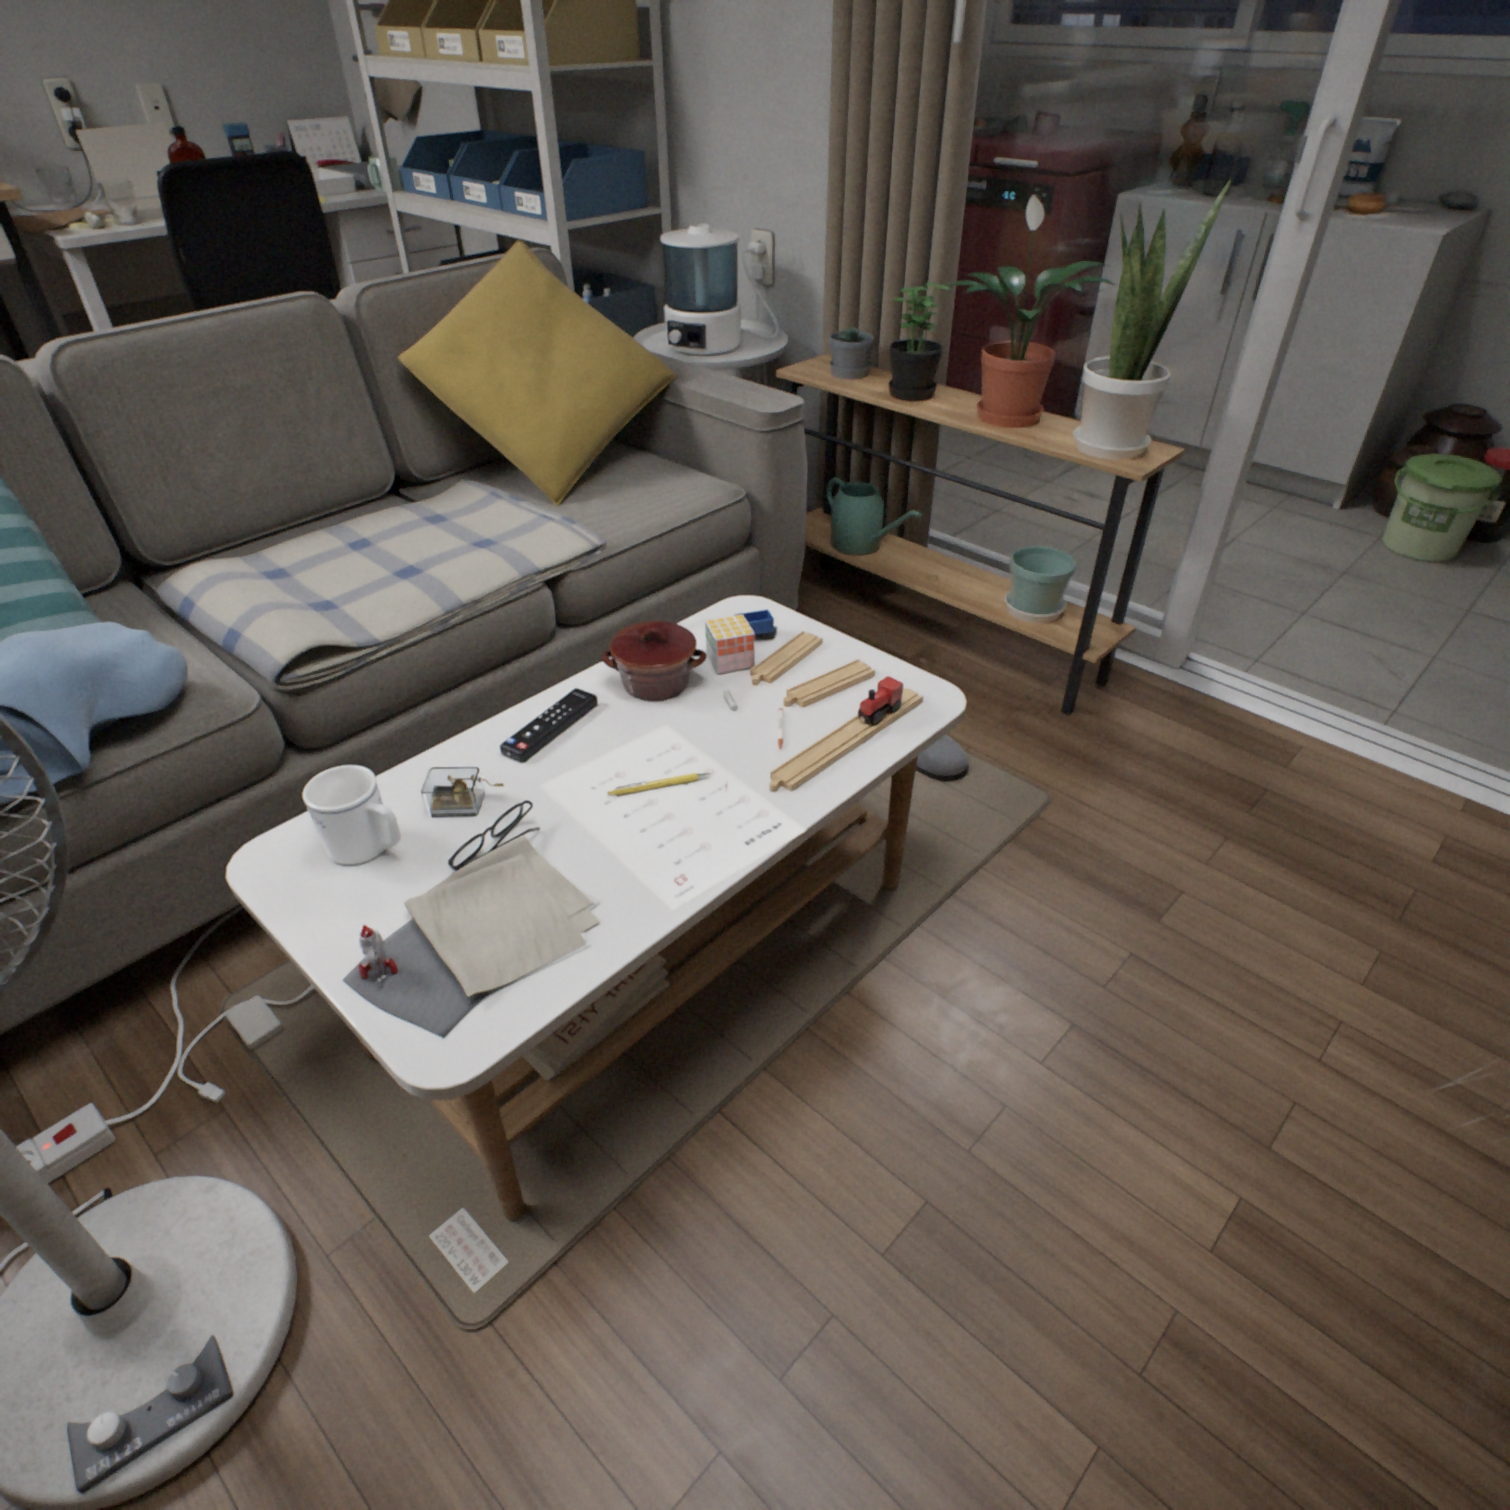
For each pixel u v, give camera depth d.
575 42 2.259
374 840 1.172
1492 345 2.871
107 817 1.320
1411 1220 1.245
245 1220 1.208
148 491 1.652
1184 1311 1.160
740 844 1.206
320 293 2.833
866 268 2.179
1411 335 2.673
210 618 1.524
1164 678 2.224
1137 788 1.918
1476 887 1.706
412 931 1.093
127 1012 1.501
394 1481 1.029
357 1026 0.995
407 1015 1.004
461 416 1.883
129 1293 1.070
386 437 1.963
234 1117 1.361
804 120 2.229
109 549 1.643
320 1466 1.040
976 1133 1.341
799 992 1.523
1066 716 2.108
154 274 3.157
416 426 1.952
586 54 2.291
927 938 1.616
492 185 2.535
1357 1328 1.145
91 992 1.532
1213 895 1.692
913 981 1.546
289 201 2.660
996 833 1.808
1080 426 1.884
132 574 1.830
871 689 1.365
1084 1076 1.411
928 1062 1.430
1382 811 1.864
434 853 1.194
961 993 1.528
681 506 1.944
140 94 2.981
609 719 1.413
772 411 1.939
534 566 1.713
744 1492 1.021
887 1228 1.238
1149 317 1.739
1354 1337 1.138
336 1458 1.045
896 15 1.903
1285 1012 1.499
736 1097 1.385
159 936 1.452
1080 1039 1.461
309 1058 1.430
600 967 1.055
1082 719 2.100
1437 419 2.882
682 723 1.405
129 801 1.333
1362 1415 1.075
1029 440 1.887
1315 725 2.068
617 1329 1.145
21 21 2.734
